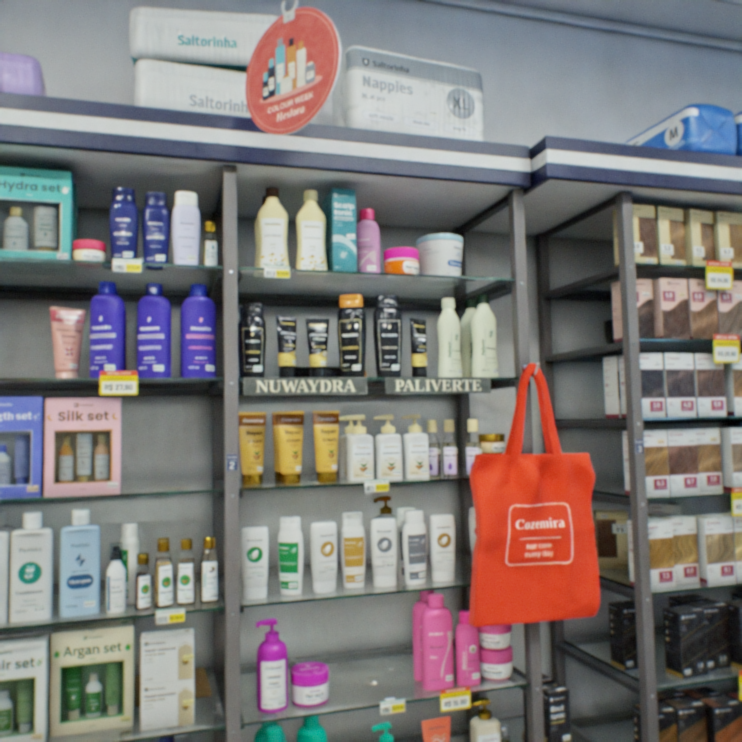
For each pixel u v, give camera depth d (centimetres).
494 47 230.8
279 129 146.0
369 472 169.2
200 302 160.0
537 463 172.6
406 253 174.4
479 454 169.0
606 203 192.0
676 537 187.2
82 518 150.0
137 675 184.2
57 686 148.9
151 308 158.2
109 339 154.6
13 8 189.5
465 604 208.8
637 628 178.1
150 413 190.2
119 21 197.2
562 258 230.5
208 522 192.3
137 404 189.4
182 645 153.2
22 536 145.0
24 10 190.3
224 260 158.5
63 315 161.5
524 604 168.8
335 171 165.8
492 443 178.2
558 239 230.6
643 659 175.9
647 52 248.3
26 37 189.9
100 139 150.0
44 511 181.0
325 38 139.9
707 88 254.7
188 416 193.0
